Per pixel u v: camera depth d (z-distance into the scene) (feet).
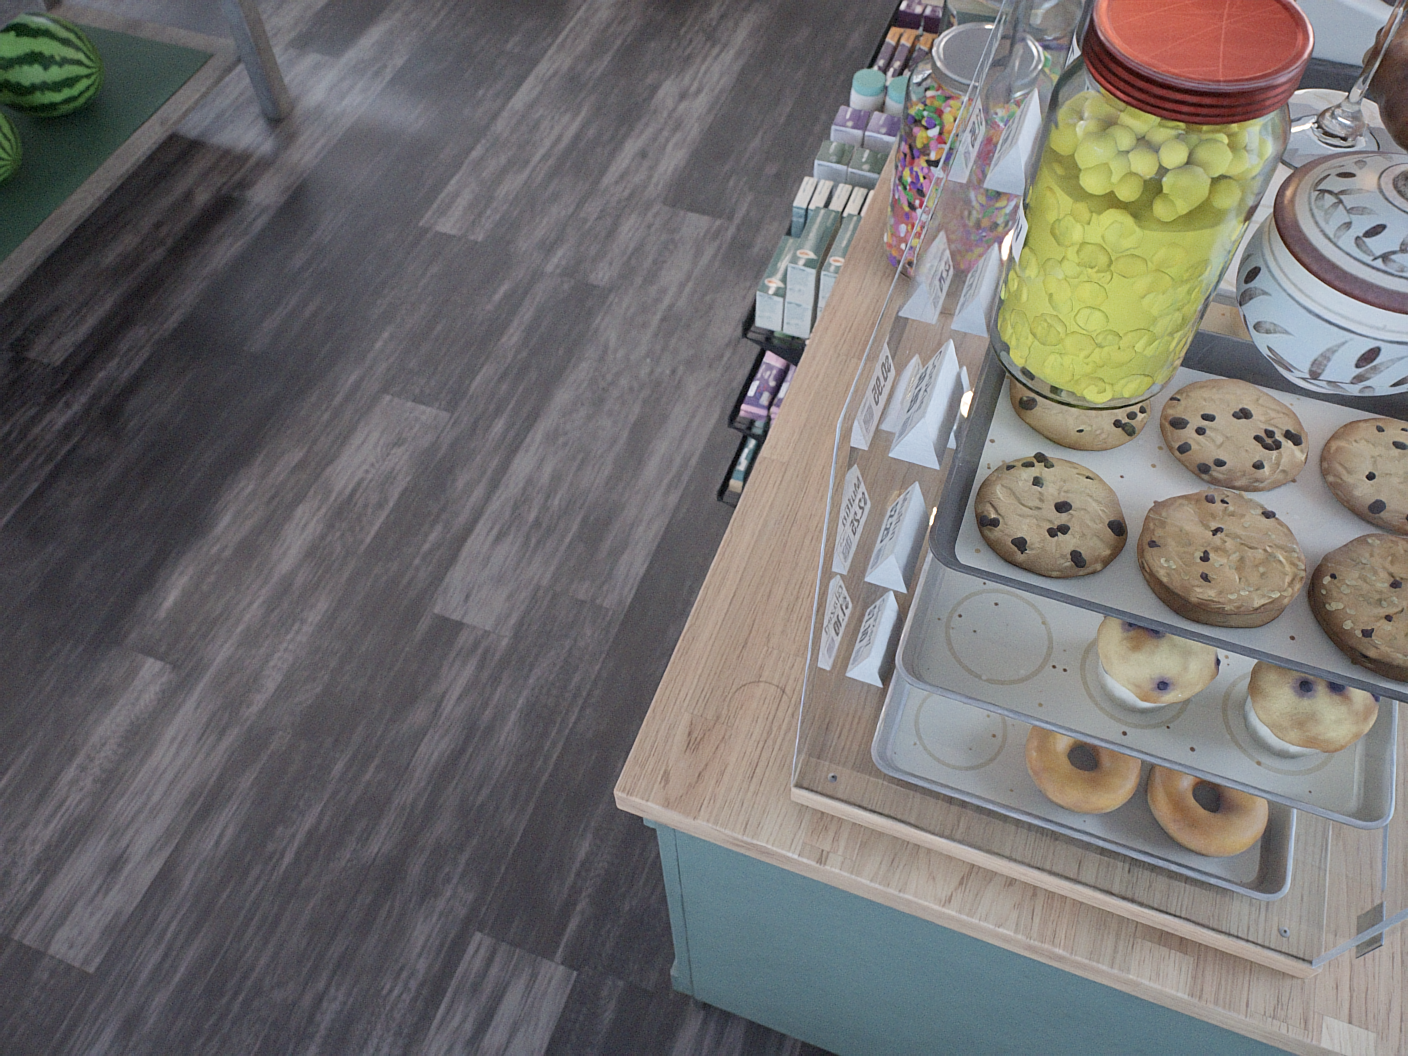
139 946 5.894
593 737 6.501
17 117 8.913
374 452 7.711
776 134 9.551
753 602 3.502
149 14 10.762
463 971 5.791
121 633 6.953
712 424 7.789
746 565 3.579
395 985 5.759
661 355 8.160
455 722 6.572
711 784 3.173
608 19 10.558
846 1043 4.967
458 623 6.944
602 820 6.224
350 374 8.118
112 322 8.462
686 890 3.902
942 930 3.251
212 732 6.568
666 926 5.896
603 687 6.679
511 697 6.655
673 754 3.226
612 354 8.175
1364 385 1.627
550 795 6.311
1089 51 1.405
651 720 3.286
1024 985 3.385
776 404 5.703
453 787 6.349
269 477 7.609
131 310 8.529
